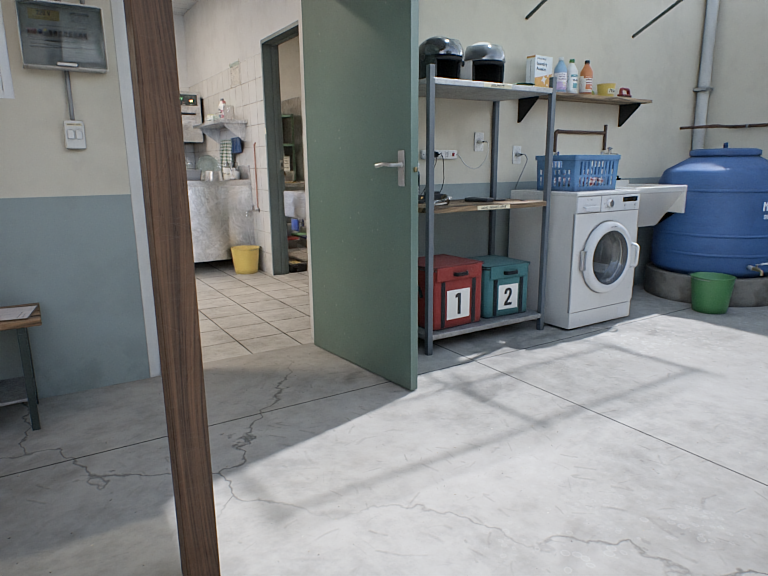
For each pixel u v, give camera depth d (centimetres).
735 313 388.6
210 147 666.0
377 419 231.9
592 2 394.9
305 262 609.9
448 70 311.5
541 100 386.0
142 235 266.7
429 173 286.9
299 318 386.4
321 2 272.5
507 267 338.1
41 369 254.1
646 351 312.2
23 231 241.0
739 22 451.8
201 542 138.3
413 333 253.7
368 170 261.1
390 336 265.6
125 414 238.8
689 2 451.9
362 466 195.8
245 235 566.2
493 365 292.8
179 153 119.4
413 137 234.9
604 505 172.2
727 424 224.5
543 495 177.7
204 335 349.6
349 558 150.1
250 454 204.7
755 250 399.0
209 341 337.5
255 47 507.2
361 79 255.7
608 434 217.2
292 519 166.8
